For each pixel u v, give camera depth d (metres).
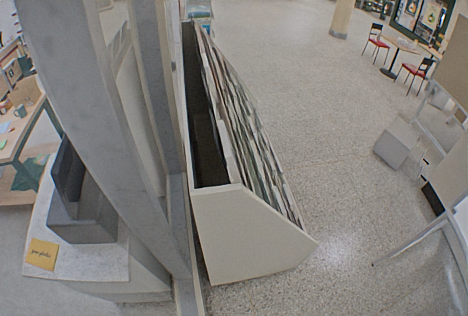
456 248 1.408
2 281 1.130
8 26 2.869
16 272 1.235
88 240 0.673
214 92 0.868
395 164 2.136
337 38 4.986
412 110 3.045
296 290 1.413
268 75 3.334
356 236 1.682
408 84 3.709
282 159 2.231
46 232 0.707
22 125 1.166
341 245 1.636
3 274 1.177
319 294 1.382
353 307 1.286
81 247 0.693
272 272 1.462
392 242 1.617
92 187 0.679
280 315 1.294
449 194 1.573
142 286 0.847
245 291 1.414
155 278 1.051
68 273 0.618
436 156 2.350
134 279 0.746
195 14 2.715
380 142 2.214
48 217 0.585
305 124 2.602
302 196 1.951
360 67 3.891
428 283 1.299
